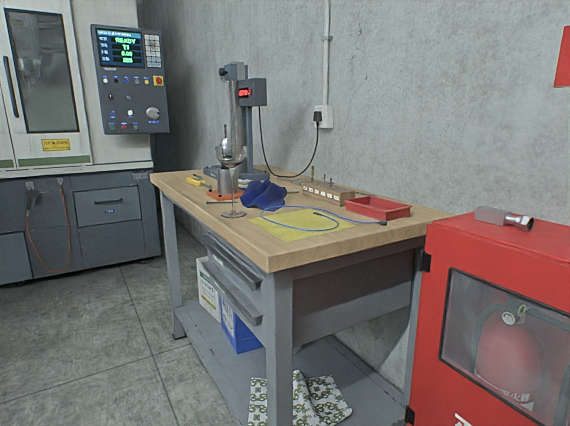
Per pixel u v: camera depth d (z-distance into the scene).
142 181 2.702
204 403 1.502
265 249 0.785
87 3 2.301
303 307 0.938
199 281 1.875
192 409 1.472
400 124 1.173
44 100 3.234
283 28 1.680
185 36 2.905
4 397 1.540
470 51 0.945
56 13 2.202
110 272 2.727
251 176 1.533
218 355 1.513
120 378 1.645
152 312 2.182
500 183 0.924
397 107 1.174
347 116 1.385
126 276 2.660
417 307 1.137
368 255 0.948
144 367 1.715
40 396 1.544
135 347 1.860
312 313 0.958
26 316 2.147
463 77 0.970
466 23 0.944
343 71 1.370
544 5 0.792
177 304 1.882
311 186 1.244
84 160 2.447
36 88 3.187
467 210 1.012
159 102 2.454
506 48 0.869
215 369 1.432
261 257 0.775
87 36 2.339
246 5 1.957
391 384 1.378
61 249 2.533
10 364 1.740
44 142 2.315
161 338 1.933
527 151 0.860
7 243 2.364
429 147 1.091
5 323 2.077
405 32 1.108
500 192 0.927
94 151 2.502
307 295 0.936
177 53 3.152
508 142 0.894
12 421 1.420
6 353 1.819
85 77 2.382
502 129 0.902
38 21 3.094
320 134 1.547
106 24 2.375
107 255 2.694
